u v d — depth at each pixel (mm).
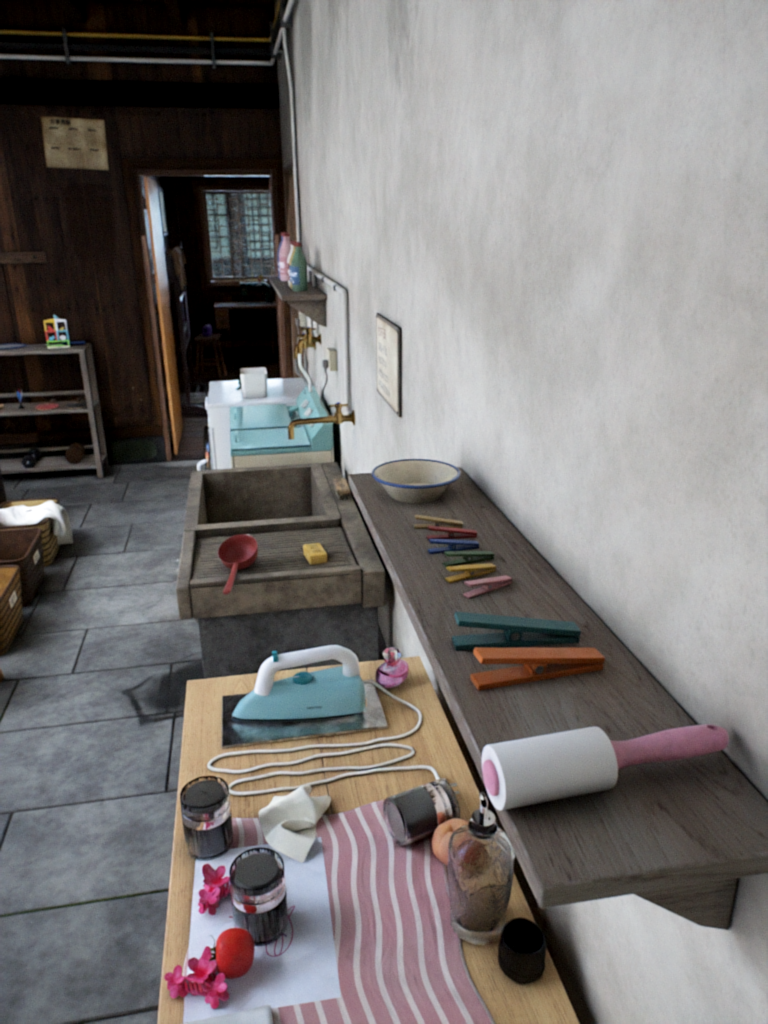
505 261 1204
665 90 743
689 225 720
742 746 700
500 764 638
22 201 5288
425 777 1501
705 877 609
